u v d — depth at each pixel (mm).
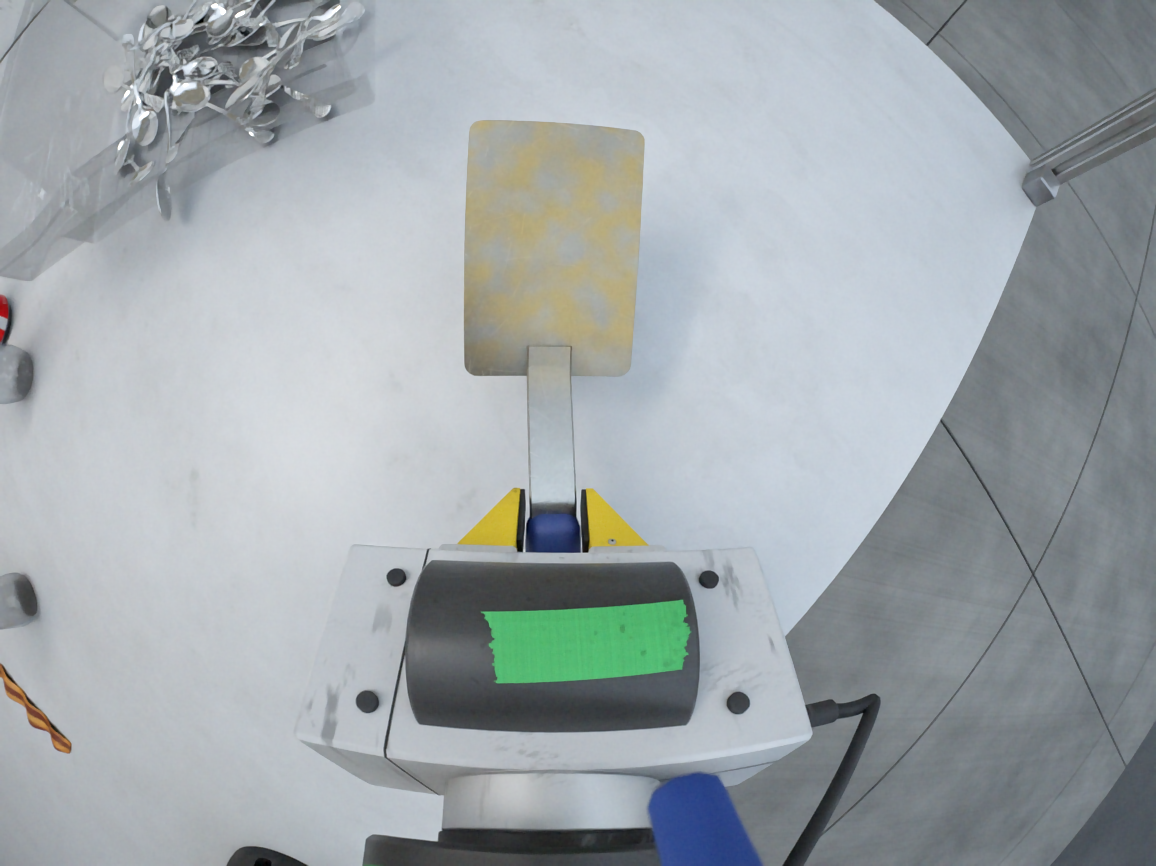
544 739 94
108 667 261
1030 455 1010
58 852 261
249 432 262
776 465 267
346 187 261
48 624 259
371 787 266
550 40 261
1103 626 1031
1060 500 1016
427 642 94
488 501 265
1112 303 1014
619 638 96
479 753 90
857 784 1014
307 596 264
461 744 91
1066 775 1042
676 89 263
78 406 258
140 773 262
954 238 268
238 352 261
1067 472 1015
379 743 89
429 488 264
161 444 260
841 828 1017
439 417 264
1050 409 1011
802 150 265
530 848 61
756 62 264
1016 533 1013
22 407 256
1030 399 1008
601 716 93
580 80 262
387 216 261
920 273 267
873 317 267
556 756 90
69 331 257
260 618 263
